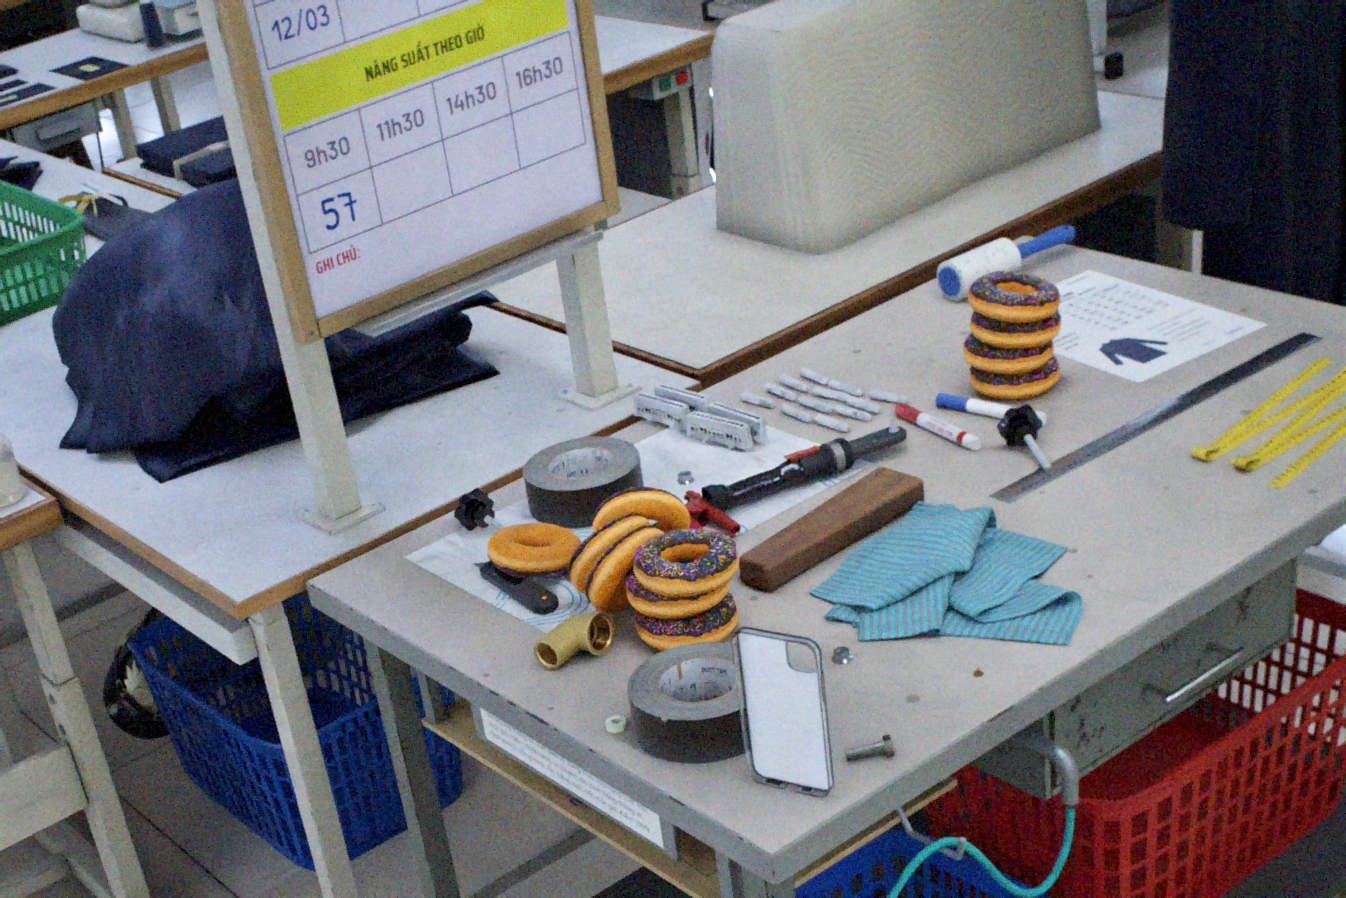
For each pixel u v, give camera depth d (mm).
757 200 2919
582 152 2406
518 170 2361
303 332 2261
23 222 3688
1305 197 2771
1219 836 2394
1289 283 2750
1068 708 1990
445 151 2294
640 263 2965
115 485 2614
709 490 2227
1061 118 3066
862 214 2884
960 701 1864
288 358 2311
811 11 2801
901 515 2179
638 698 1874
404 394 2675
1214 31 2524
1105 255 2690
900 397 2412
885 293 2741
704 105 6123
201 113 7072
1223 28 2525
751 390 2522
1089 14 5624
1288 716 2378
